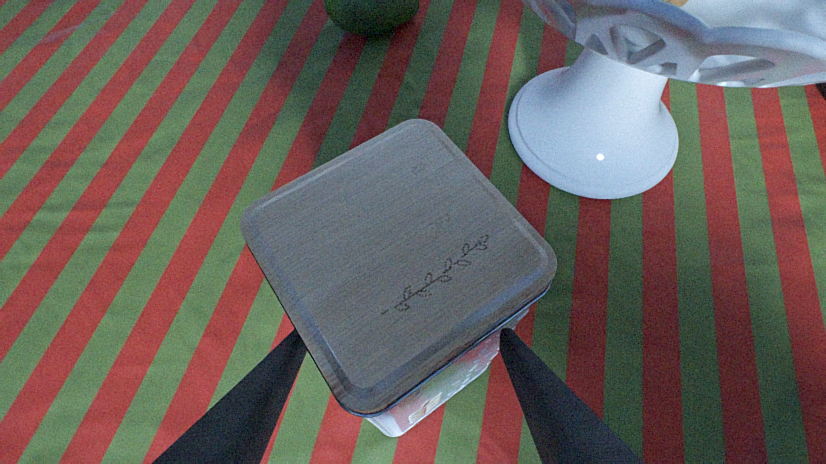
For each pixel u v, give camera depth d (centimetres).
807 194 32.0
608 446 8.4
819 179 32.6
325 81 37.3
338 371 11.6
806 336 27.1
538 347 26.8
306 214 13.8
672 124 33.1
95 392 25.6
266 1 42.3
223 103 36.1
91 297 28.3
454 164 14.7
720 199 31.8
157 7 41.9
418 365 11.8
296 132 34.7
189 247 30.0
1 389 25.7
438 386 16.9
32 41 39.6
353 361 11.7
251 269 29.2
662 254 29.7
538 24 40.7
